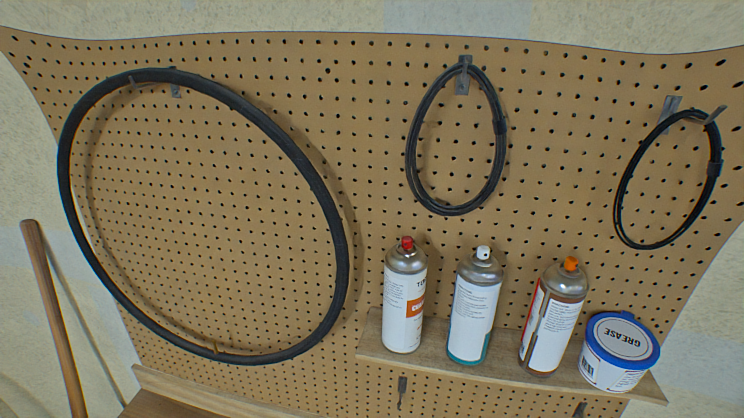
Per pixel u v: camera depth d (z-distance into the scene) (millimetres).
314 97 577
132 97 647
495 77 509
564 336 555
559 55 477
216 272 799
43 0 626
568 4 465
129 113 664
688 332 645
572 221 577
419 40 509
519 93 511
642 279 593
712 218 523
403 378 818
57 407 1412
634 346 551
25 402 1418
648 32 458
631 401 752
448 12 505
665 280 584
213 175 685
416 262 564
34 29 655
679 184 512
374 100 559
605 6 456
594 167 533
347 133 592
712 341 644
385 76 540
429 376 803
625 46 471
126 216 786
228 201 705
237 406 1042
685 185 510
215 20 578
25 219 901
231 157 659
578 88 490
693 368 679
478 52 499
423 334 683
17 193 877
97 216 810
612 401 731
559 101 504
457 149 566
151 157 698
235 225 728
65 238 916
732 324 621
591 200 555
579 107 501
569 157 535
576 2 462
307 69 560
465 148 562
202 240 766
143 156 702
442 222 627
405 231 651
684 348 663
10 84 725
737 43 452
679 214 531
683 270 569
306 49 547
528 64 492
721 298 603
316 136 606
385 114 565
